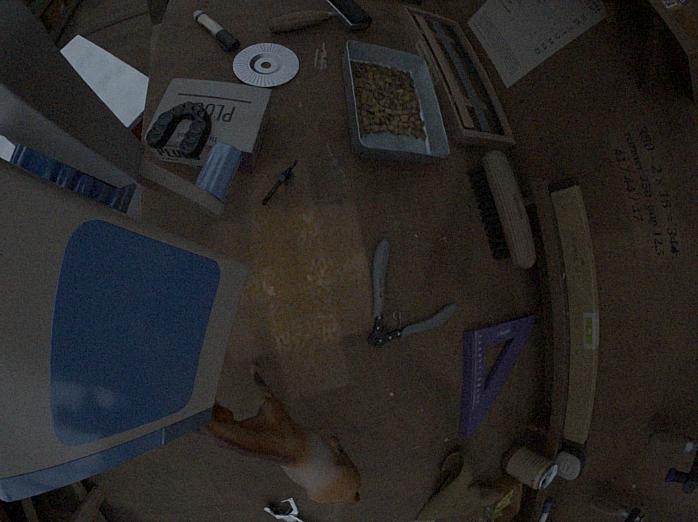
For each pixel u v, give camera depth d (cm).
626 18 10.7
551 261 36.0
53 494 51.1
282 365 31.4
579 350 34.3
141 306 5.3
